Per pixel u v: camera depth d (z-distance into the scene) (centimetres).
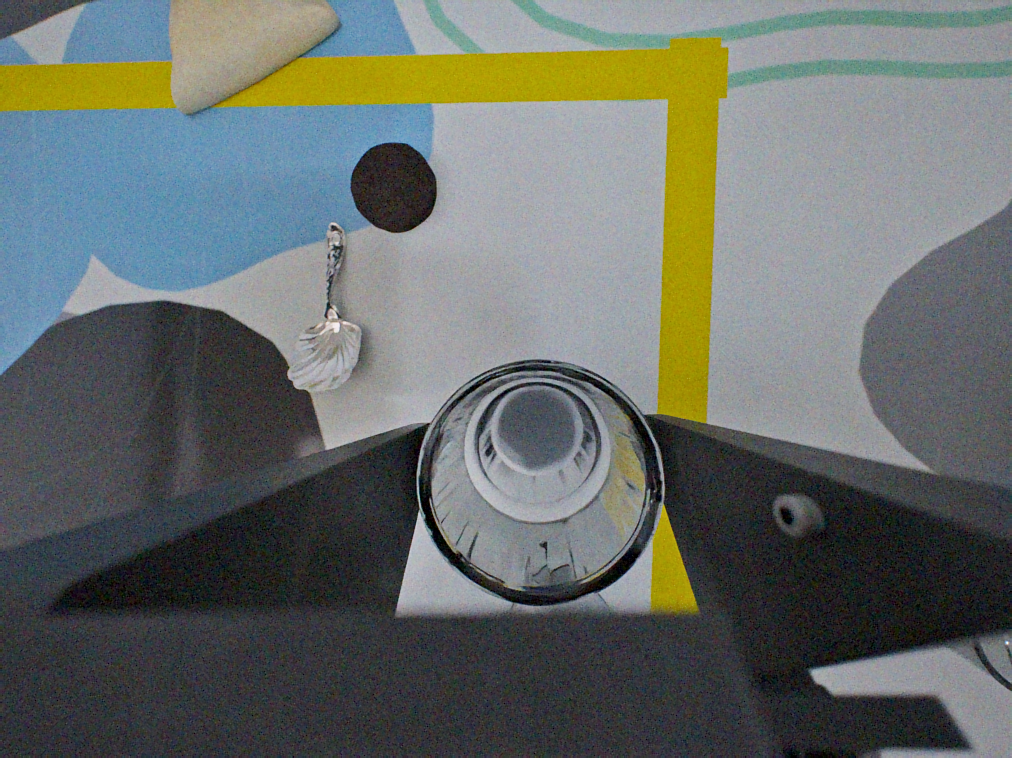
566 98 21.4
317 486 5.8
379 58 22.0
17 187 23.4
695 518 8.3
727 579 7.0
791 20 20.7
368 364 22.4
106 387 23.4
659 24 21.1
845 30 20.5
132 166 23.0
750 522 6.1
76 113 23.1
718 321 21.2
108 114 23.0
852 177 20.7
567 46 21.4
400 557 9.1
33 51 23.2
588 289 21.6
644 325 21.5
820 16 20.6
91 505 23.7
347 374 21.0
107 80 22.9
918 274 20.6
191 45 20.1
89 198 23.2
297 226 22.5
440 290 22.1
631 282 21.5
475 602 22.4
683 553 9.1
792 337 21.0
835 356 20.9
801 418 21.1
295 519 5.3
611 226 21.5
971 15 20.1
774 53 20.7
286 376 22.7
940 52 20.3
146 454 23.4
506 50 21.6
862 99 20.5
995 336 20.4
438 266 22.1
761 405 21.2
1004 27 20.1
